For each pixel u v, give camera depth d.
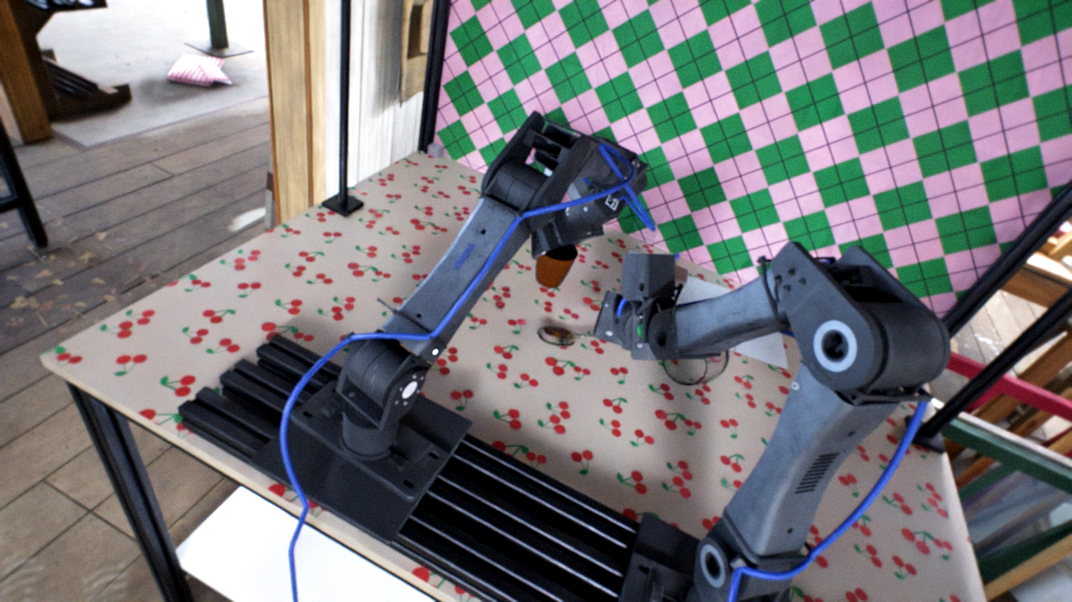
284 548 1.200
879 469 0.909
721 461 0.842
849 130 1.026
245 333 0.814
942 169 1.001
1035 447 1.608
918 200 1.041
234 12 4.351
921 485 0.904
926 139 0.987
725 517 0.528
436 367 0.851
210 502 1.457
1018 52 0.880
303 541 1.220
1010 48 0.881
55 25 3.420
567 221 0.959
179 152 2.680
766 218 1.169
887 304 0.408
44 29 3.343
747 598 0.517
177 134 2.793
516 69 1.214
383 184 1.228
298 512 0.644
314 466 0.631
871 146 1.026
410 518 0.621
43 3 2.394
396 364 0.586
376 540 0.629
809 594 0.706
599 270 1.168
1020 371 2.968
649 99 1.137
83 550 1.305
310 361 0.754
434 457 0.676
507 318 0.979
